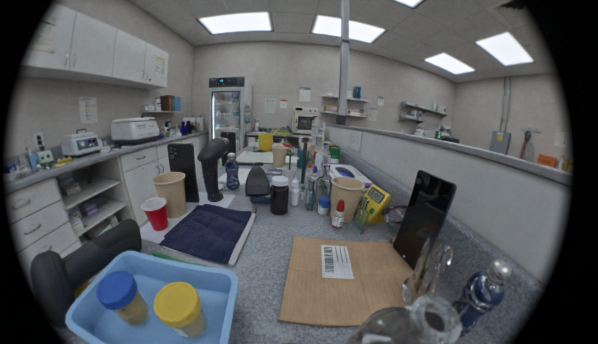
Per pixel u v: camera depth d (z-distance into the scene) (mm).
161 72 1652
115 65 958
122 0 865
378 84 2925
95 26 605
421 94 2943
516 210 91
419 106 2805
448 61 2036
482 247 121
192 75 2849
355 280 202
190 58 2641
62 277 62
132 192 1167
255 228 329
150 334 95
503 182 115
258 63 2831
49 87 485
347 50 824
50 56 347
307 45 2734
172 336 103
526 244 69
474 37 1111
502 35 772
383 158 449
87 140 759
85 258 103
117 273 107
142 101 1703
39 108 438
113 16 860
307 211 408
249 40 2653
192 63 2752
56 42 351
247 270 222
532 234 64
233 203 422
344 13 752
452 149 207
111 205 1027
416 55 2277
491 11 607
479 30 948
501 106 1682
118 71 1014
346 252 262
